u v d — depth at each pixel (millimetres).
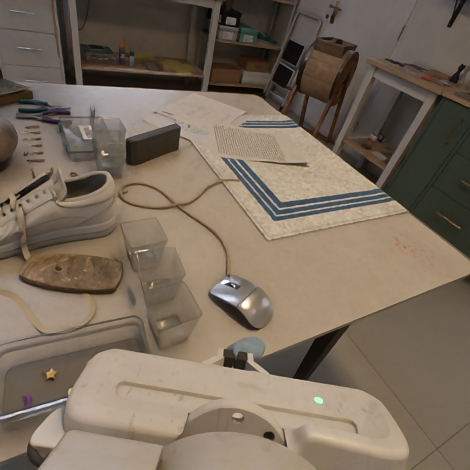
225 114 1057
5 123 591
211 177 751
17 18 2181
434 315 1647
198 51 3462
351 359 1347
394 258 660
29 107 825
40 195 442
